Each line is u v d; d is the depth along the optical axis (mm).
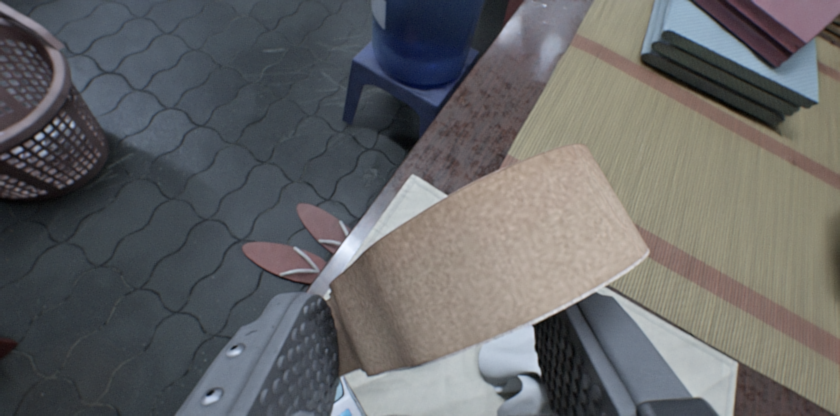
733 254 463
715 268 448
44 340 787
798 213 518
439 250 61
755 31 522
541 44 566
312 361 92
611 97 540
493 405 337
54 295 824
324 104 1187
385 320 72
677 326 411
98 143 922
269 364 72
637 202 467
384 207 398
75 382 768
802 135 596
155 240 914
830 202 541
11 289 813
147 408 775
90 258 869
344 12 1378
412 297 64
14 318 792
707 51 531
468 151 453
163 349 823
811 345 429
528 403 297
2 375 750
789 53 514
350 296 81
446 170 434
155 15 1198
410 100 981
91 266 863
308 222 996
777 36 507
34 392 749
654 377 61
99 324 819
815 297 461
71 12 1139
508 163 455
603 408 63
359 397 318
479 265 58
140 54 1126
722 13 542
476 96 493
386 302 69
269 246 949
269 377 70
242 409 63
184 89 1107
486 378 337
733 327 420
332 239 990
